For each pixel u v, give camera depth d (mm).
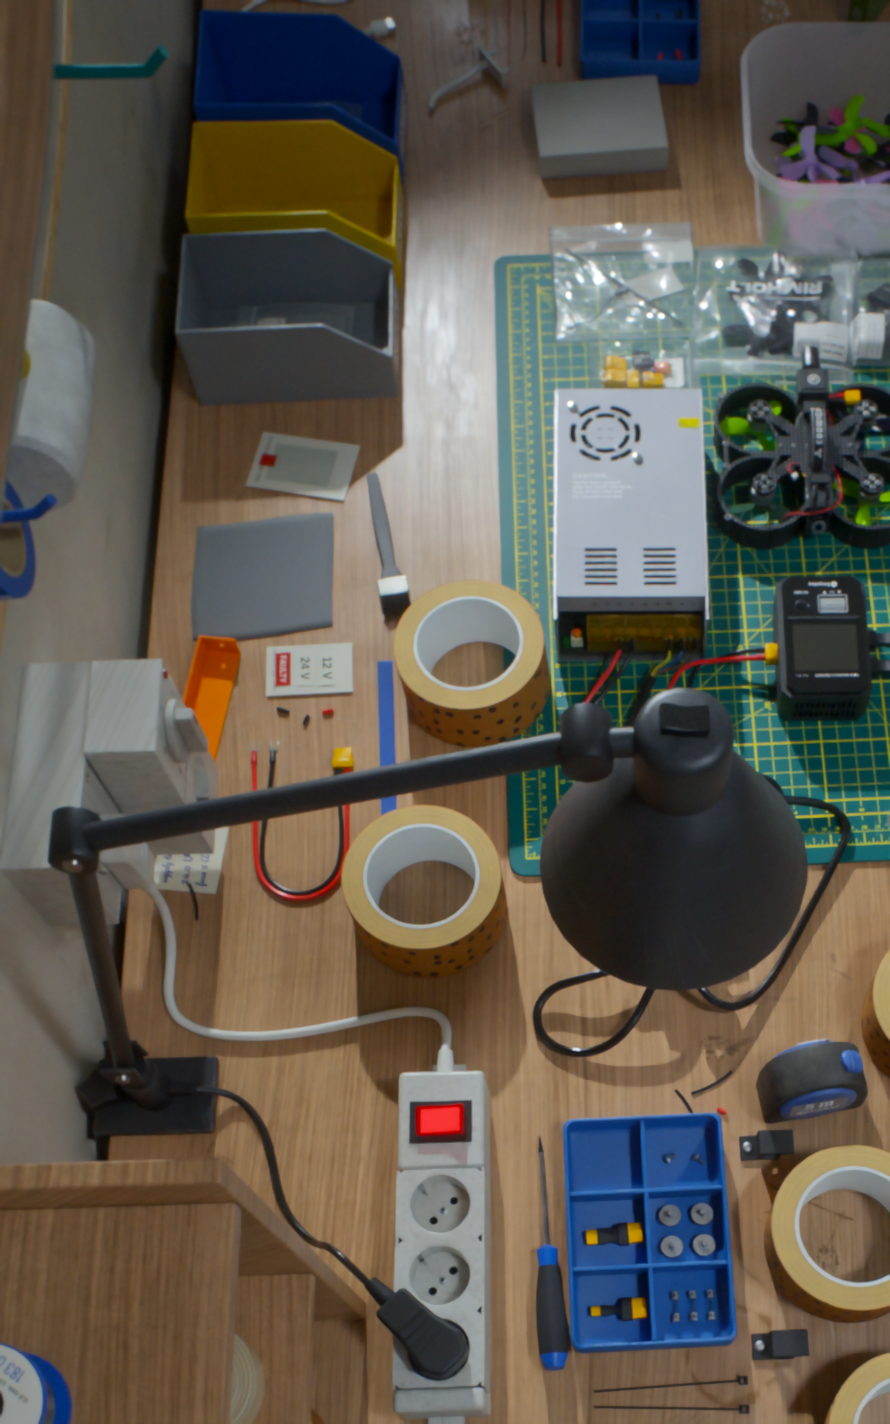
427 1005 1004
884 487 1138
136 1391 606
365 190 1212
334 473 1135
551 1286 926
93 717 878
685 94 1270
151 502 1168
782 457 1116
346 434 1149
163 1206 630
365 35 1203
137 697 883
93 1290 618
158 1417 603
